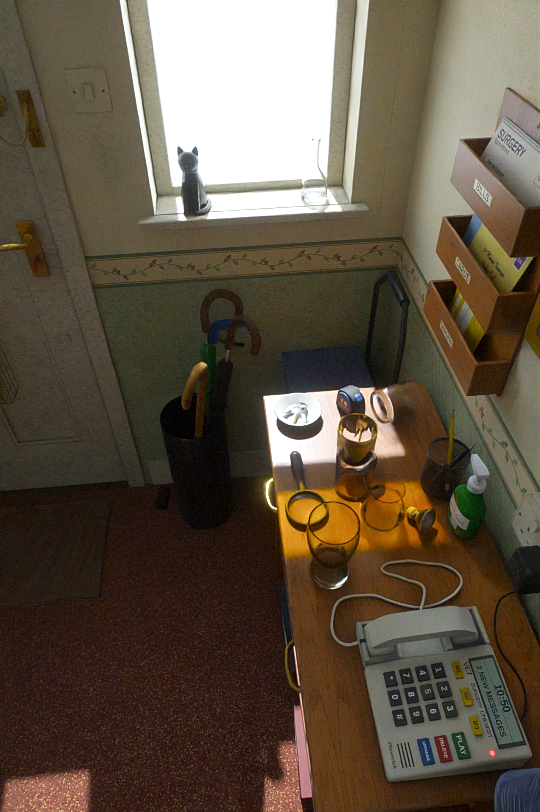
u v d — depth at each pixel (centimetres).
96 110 123.5
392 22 118.0
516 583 87.6
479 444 114.2
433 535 107.9
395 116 131.1
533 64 84.8
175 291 158.1
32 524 202.7
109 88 121.5
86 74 118.6
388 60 122.8
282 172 151.2
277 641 171.9
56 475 209.4
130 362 174.1
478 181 90.7
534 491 94.0
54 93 121.2
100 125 126.5
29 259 147.7
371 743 83.0
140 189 137.3
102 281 153.7
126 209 140.4
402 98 128.5
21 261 148.8
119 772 148.1
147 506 208.3
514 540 102.6
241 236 148.4
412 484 116.7
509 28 90.7
